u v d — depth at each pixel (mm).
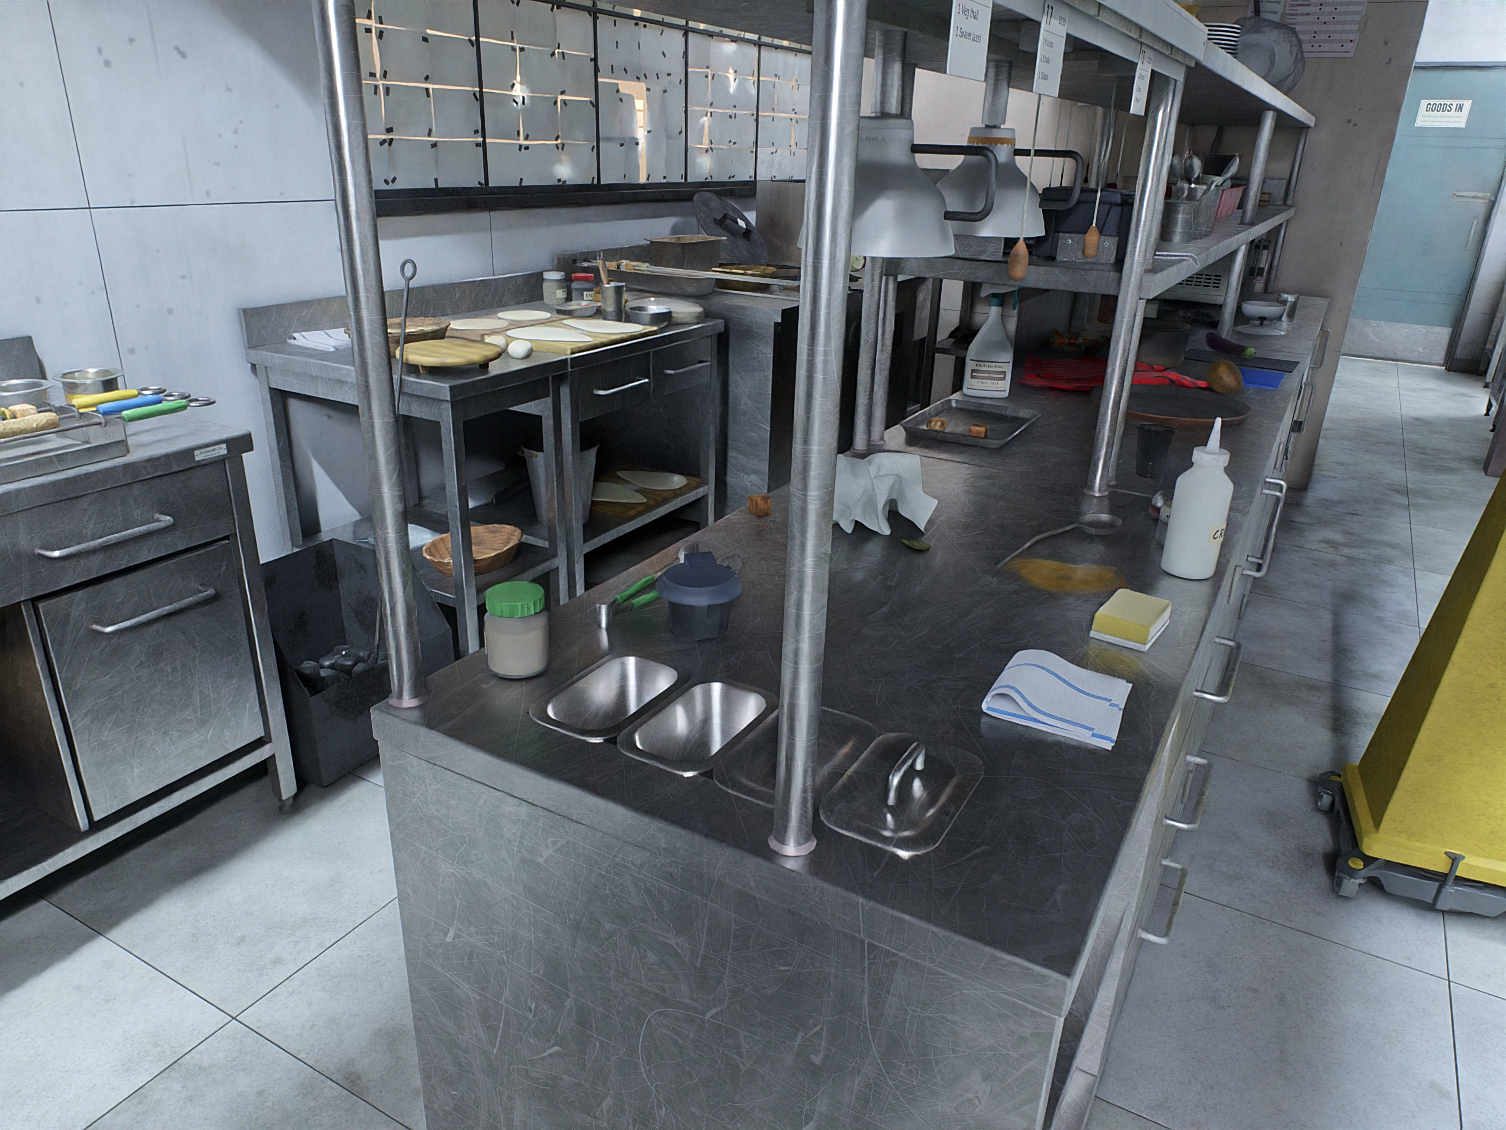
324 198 2798
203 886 2026
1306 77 4226
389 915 1969
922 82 4975
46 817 1907
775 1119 930
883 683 1113
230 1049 1671
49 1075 1615
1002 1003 760
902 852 845
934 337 4826
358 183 849
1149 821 1283
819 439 707
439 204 3100
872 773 950
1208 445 1375
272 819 2229
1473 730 1946
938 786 935
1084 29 965
